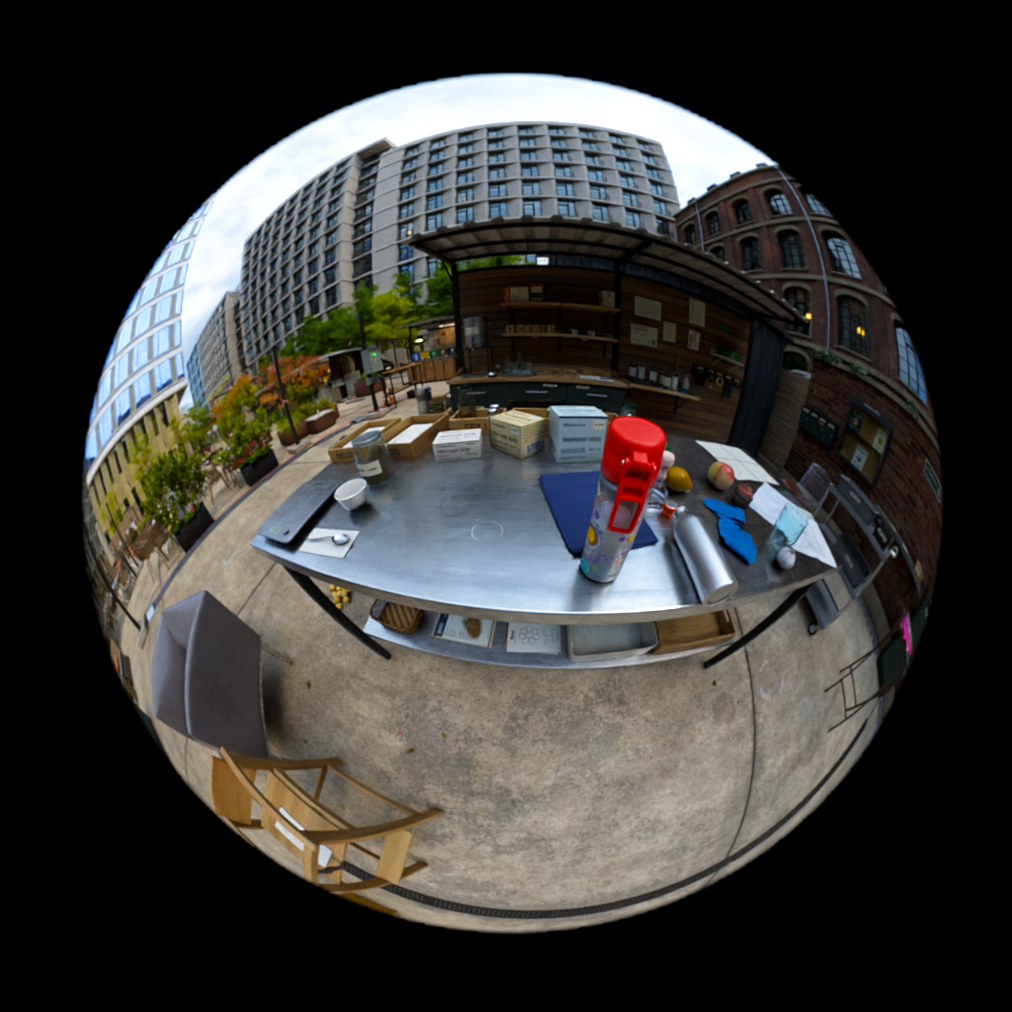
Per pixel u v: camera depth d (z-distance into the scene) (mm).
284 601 1112
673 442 759
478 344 1842
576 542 391
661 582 317
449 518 459
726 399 1982
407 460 674
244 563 1309
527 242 1141
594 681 869
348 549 389
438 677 907
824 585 677
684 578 315
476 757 598
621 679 854
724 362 1721
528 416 648
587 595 315
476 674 931
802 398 1450
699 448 731
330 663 862
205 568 1108
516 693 854
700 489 513
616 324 1804
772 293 559
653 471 195
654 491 505
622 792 388
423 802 375
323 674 798
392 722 686
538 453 669
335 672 828
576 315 1828
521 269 1573
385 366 13245
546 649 798
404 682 865
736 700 557
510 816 354
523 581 341
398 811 301
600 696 804
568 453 605
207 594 366
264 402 8524
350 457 696
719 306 1325
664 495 479
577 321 1866
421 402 2962
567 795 428
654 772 428
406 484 565
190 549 1200
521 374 1907
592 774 498
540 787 475
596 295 1657
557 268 1528
